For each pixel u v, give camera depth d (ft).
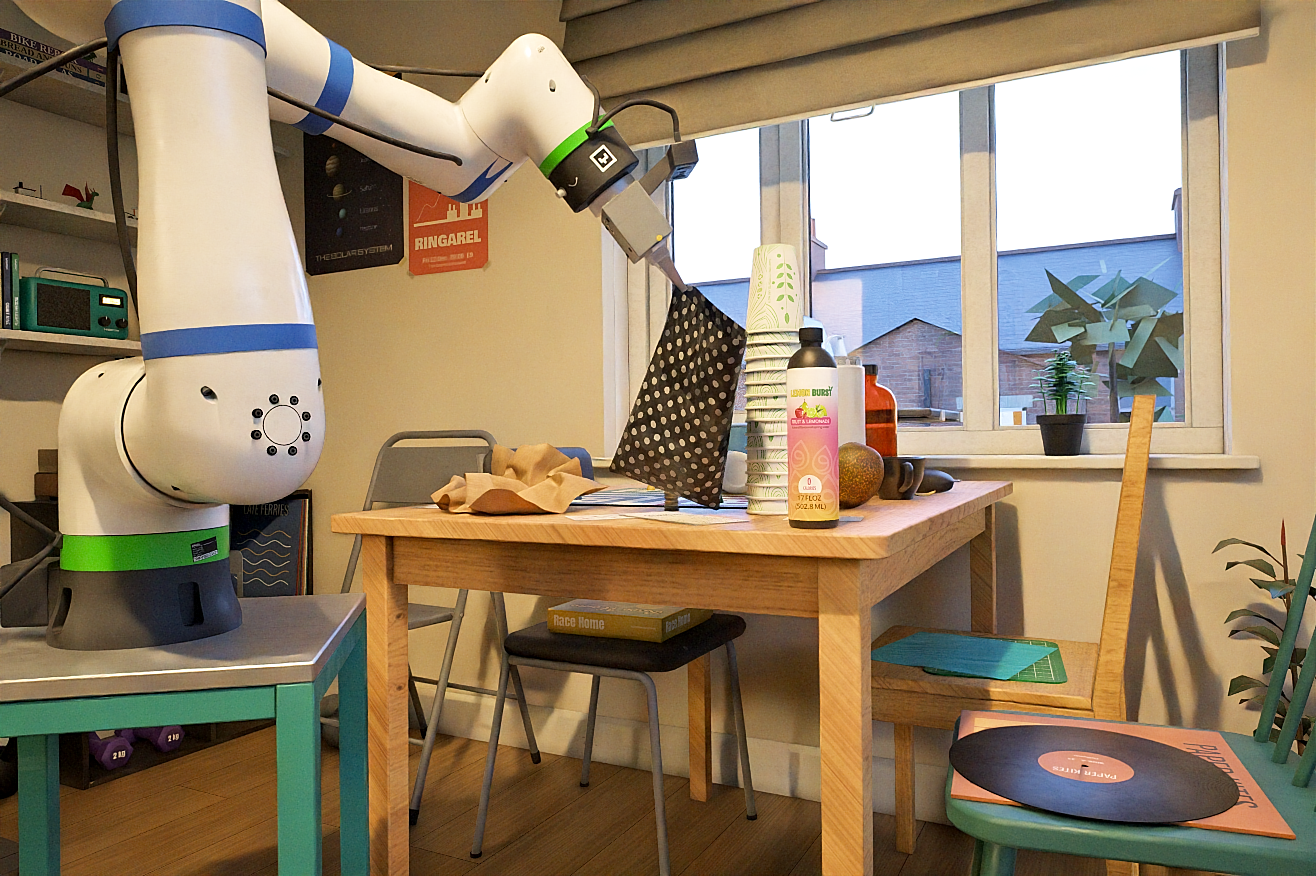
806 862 5.813
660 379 3.588
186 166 2.115
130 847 6.164
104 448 2.354
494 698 8.255
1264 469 5.508
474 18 8.329
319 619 2.840
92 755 7.860
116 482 2.424
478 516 3.724
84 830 6.448
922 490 4.830
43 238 7.987
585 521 3.425
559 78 3.327
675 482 3.646
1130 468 4.222
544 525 3.377
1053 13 5.809
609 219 3.348
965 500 4.265
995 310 6.684
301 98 2.987
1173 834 2.835
